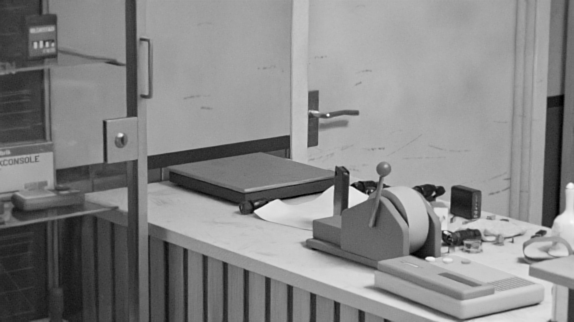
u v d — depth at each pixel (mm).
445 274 3052
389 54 4559
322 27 4390
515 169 4932
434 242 3268
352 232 3324
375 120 4567
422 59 4642
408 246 3221
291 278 3279
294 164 4035
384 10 4520
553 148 4967
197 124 4109
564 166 4925
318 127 4434
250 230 3587
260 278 3408
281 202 3743
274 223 3649
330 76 4436
